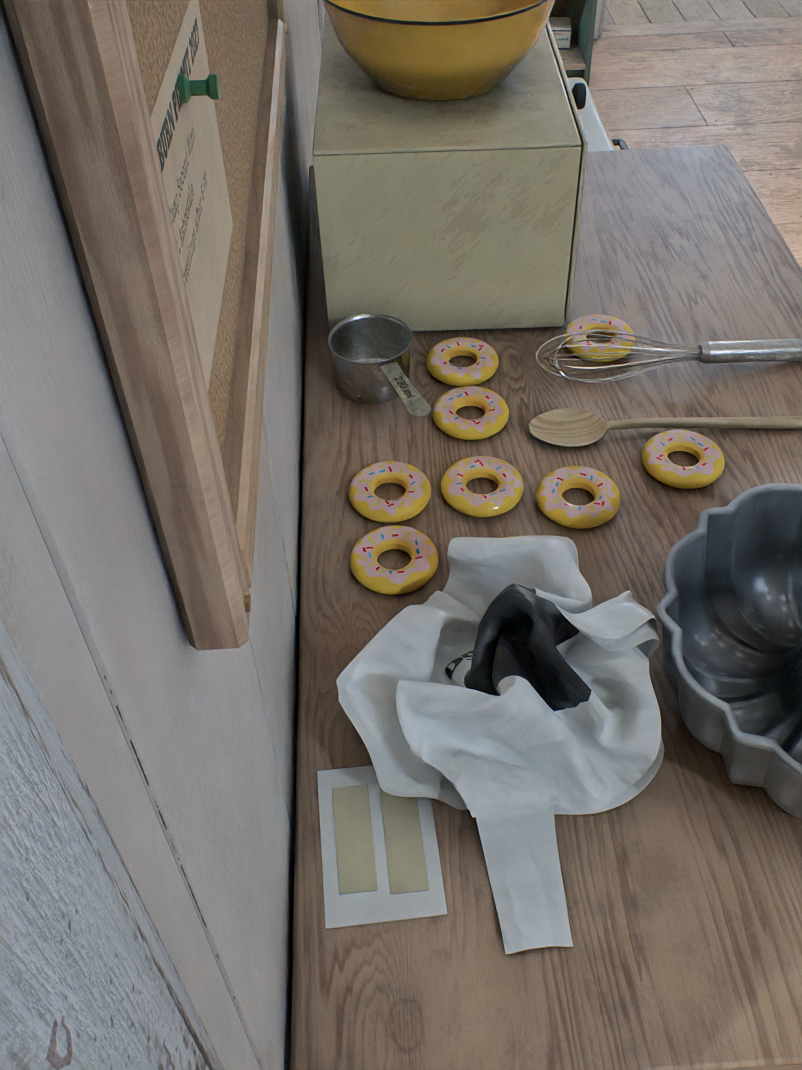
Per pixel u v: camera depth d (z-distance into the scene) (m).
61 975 0.132
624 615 0.677
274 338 0.759
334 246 0.970
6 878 0.115
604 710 0.662
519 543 0.741
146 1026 0.175
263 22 0.686
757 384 0.979
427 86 0.940
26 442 0.214
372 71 0.949
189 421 0.290
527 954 0.607
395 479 0.886
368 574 0.802
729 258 1.136
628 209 1.216
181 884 0.337
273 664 0.639
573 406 0.963
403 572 0.802
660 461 0.885
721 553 0.749
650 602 0.794
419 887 0.636
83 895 0.143
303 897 0.635
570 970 0.600
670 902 0.627
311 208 1.237
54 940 0.130
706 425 0.925
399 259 0.982
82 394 0.257
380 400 0.969
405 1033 0.578
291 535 0.803
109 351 0.272
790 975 0.595
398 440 0.935
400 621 0.715
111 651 0.270
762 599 0.780
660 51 3.816
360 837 0.661
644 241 1.165
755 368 0.996
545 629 0.661
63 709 0.227
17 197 0.217
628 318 1.060
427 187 0.929
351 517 0.867
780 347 0.984
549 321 1.037
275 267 0.807
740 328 1.043
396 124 0.937
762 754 0.612
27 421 0.215
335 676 0.752
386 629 0.709
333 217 0.949
